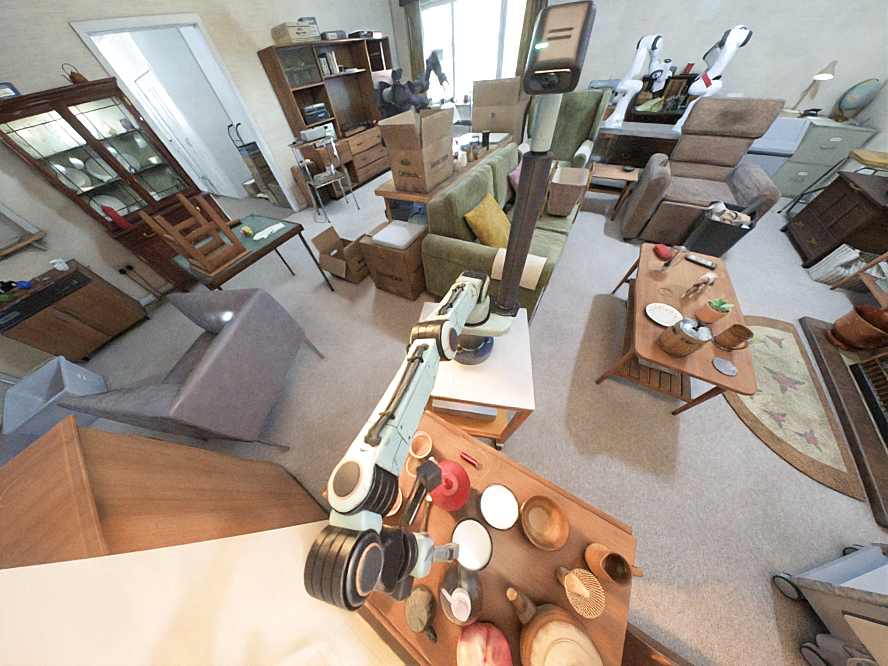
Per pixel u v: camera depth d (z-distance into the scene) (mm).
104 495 408
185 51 3112
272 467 1074
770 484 928
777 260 1775
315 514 942
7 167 1498
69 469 402
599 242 2190
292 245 2896
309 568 153
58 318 1739
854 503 834
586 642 312
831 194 1635
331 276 2345
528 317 1418
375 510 186
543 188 395
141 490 478
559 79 247
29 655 163
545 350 1518
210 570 352
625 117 3053
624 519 942
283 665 295
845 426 996
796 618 685
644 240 2136
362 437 221
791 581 703
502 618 398
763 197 1440
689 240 1601
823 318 1390
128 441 575
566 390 1334
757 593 741
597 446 1133
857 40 1744
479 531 400
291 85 2837
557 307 1737
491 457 573
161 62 2973
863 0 1607
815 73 1996
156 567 300
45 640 177
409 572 208
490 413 1002
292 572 469
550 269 1128
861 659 495
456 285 501
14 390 1481
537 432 1213
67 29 1476
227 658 261
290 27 2361
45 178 1529
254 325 1073
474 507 513
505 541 468
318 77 2850
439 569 453
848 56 1825
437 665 371
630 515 947
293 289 2288
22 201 1607
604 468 1070
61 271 1742
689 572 809
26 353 1870
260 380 1097
